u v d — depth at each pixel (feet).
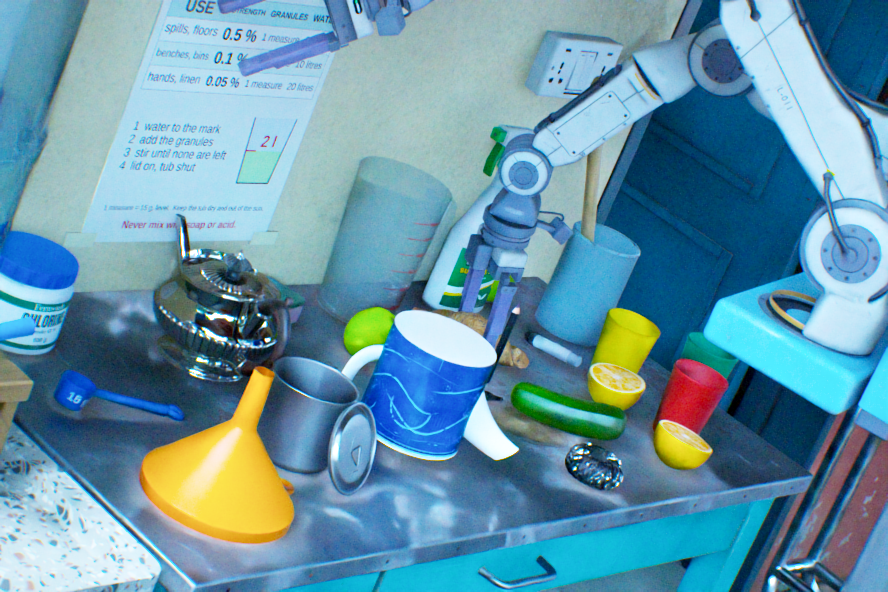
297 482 7.641
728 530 9.609
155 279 8.678
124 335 8.177
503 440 8.202
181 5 7.984
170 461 7.173
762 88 7.339
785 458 9.675
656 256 14.533
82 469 7.132
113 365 7.912
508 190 8.959
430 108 9.356
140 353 8.090
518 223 9.009
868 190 7.301
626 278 9.916
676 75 8.626
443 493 8.014
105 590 6.443
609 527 8.502
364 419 7.727
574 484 8.540
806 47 7.268
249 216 8.863
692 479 9.046
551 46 9.635
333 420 7.635
